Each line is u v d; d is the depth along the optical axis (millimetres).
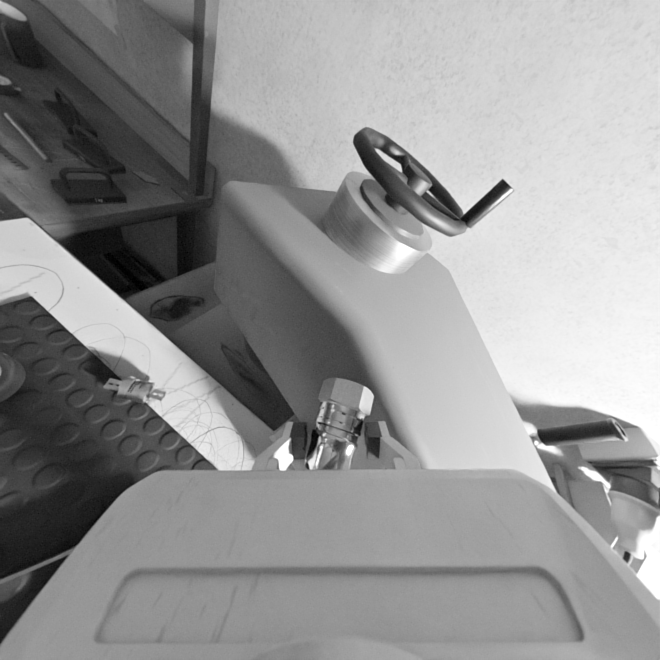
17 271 315
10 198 442
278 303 247
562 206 386
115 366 316
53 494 235
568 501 603
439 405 233
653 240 359
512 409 374
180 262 906
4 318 282
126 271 1113
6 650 60
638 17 271
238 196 248
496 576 75
